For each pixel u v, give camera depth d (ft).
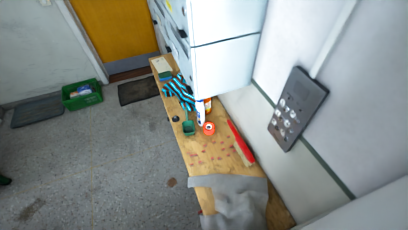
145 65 9.148
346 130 1.453
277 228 2.598
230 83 2.463
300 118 1.792
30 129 6.989
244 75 2.452
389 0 0.983
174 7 1.986
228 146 3.417
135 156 6.224
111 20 7.215
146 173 5.852
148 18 7.662
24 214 5.173
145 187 5.582
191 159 3.268
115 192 5.506
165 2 2.345
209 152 3.347
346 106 1.392
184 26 1.843
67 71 7.463
